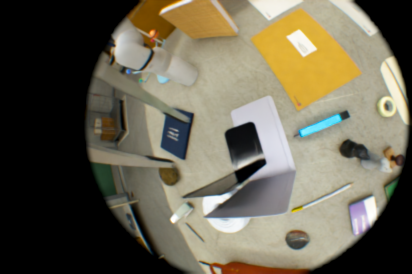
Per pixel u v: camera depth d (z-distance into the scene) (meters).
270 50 0.438
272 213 0.176
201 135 0.526
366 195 0.295
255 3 0.478
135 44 0.293
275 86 0.427
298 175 0.381
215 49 0.535
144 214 1.989
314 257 0.324
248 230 0.424
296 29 0.406
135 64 0.340
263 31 0.453
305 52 0.392
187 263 1.533
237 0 0.519
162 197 1.745
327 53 0.366
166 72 0.439
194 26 0.481
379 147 0.295
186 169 0.548
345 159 0.333
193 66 0.555
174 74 0.468
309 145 0.376
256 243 0.408
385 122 0.292
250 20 0.482
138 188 2.058
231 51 0.502
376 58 0.305
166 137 0.587
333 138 0.351
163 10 0.400
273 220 0.395
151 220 1.890
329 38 0.364
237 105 0.474
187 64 0.509
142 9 0.465
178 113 0.142
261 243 0.401
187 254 1.530
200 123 0.533
